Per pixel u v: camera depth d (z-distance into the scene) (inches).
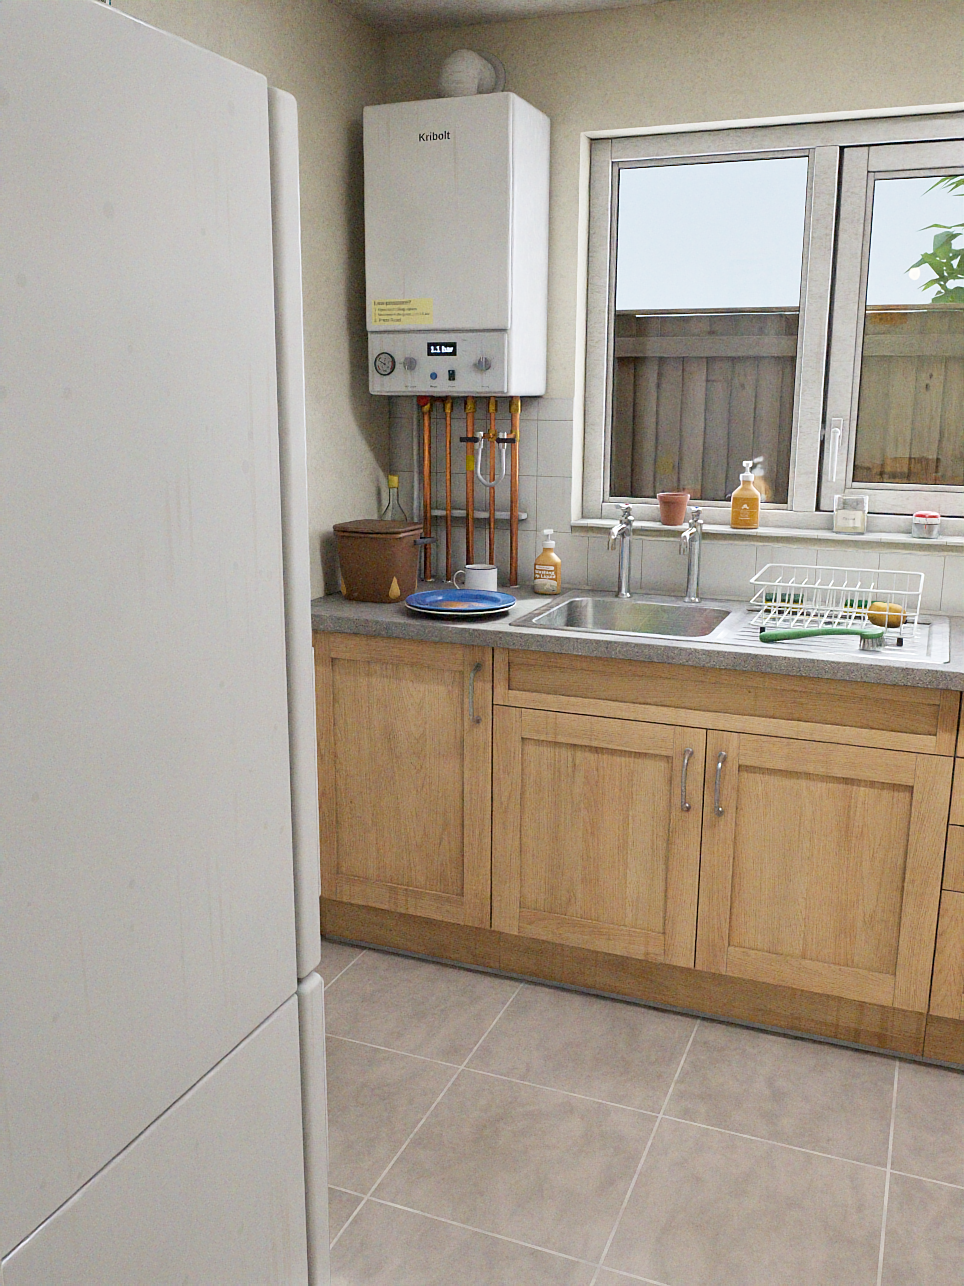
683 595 117.33
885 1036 98.36
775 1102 91.84
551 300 116.96
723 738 95.83
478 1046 99.59
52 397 36.88
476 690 103.76
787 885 96.63
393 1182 82.32
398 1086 93.77
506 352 108.32
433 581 125.36
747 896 98.20
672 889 100.40
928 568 108.06
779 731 93.89
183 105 41.64
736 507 114.15
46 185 35.80
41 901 38.44
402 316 111.25
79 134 36.92
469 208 106.51
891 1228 77.88
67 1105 40.55
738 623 104.30
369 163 109.34
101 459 39.30
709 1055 98.37
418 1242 76.48
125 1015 43.20
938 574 107.83
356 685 108.88
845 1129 88.45
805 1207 79.91
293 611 52.19
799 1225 78.17
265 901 52.00
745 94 105.97
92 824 40.52
